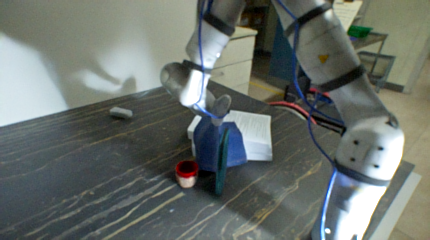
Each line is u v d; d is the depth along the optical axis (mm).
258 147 910
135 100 1346
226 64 1986
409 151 2361
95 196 768
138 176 848
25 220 692
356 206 521
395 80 3617
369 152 462
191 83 533
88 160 908
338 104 535
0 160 892
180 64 569
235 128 955
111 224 688
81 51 1165
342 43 460
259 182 851
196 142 890
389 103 3272
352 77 473
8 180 813
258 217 728
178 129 1115
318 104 1887
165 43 1444
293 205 775
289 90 1859
